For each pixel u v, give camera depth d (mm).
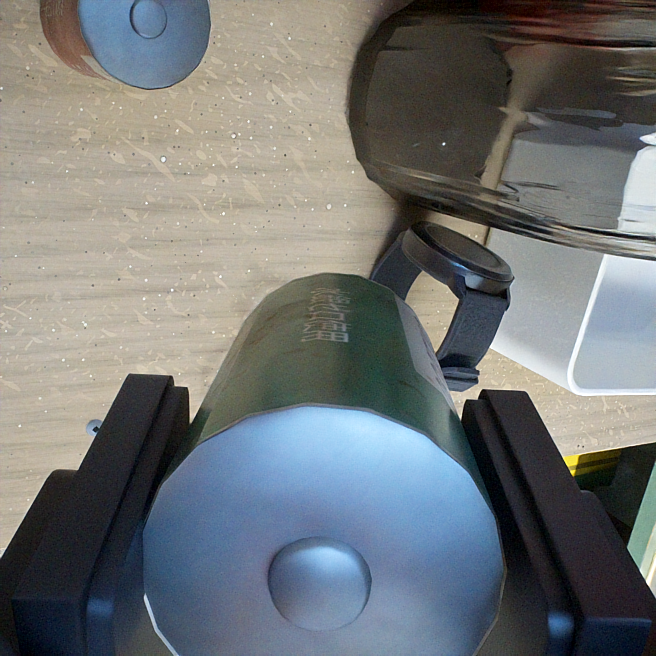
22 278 248
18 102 228
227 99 260
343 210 299
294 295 106
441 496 64
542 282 307
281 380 70
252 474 64
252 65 259
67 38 195
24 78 227
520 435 79
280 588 65
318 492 64
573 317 293
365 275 316
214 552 66
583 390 304
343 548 64
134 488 69
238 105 262
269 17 256
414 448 62
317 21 265
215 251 278
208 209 271
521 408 85
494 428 83
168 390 87
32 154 236
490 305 272
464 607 67
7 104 227
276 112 270
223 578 67
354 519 65
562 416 416
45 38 226
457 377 280
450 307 346
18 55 224
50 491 79
